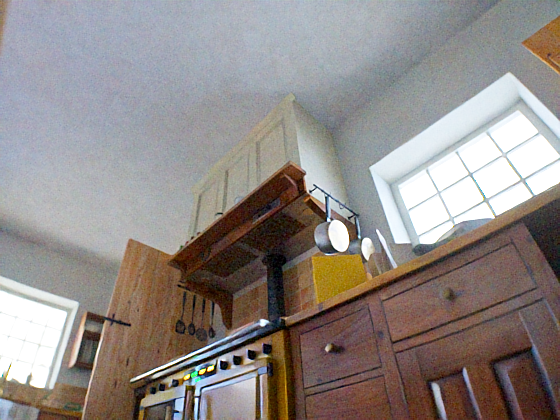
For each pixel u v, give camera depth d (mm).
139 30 1989
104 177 2912
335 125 2620
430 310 879
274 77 2290
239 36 2065
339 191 2117
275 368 1153
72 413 2549
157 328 2365
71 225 3393
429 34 2091
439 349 814
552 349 631
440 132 1968
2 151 2607
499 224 821
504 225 811
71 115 2412
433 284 906
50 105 2331
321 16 1994
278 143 2260
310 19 2005
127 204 3195
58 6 1822
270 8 1945
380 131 2239
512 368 675
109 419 1821
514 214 802
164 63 2168
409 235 1991
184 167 2875
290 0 1915
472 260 854
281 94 2392
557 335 635
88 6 1846
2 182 2870
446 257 908
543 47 1416
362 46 2148
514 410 636
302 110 2431
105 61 2122
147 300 2425
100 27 1950
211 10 1933
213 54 2144
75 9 1850
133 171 2879
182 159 2806
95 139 2596
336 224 1574
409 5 1950
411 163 2151
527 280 731
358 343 996
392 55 2201
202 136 2638
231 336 1249
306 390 1054
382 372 898
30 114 2371
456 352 780
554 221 809
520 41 1685
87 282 3826
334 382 993
